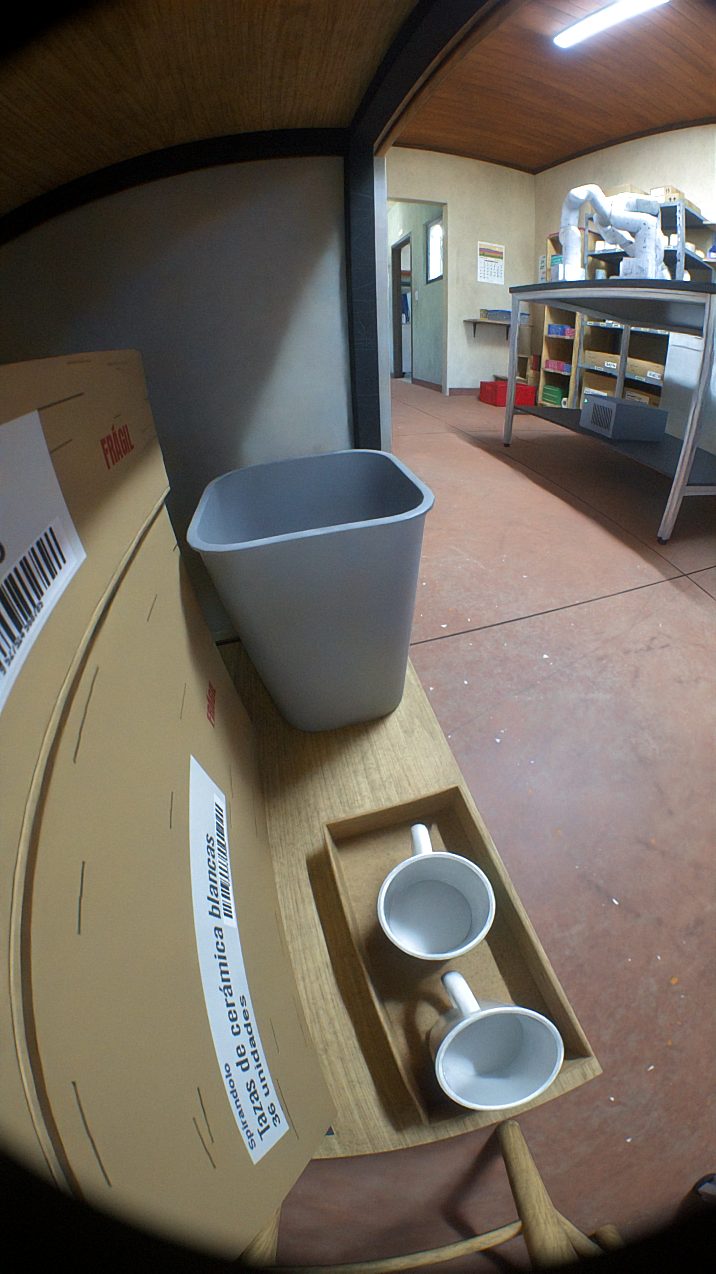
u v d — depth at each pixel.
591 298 1.229
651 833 0.433
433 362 3.754
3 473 0.071
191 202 0.228
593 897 0.376
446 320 3.093
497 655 0.745
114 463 0.155
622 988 0.264
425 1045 0.174
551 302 1.496
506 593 0.905
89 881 0.080
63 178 0.116
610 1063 0.181
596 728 0.596
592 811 0.479
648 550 1.081
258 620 0.307
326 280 0.342
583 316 2.165
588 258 1.924
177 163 0.174
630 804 0.477
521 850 0.445
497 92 0.942
